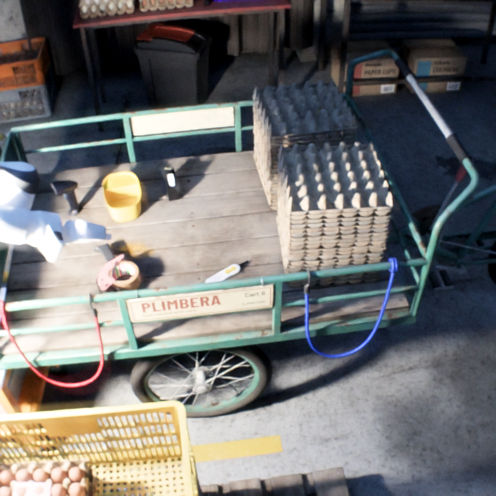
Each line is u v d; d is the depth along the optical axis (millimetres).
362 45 3843
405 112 3741
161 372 2414
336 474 1948
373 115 3716
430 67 3773
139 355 1818
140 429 2228
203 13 3174
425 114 3726
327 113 2078
